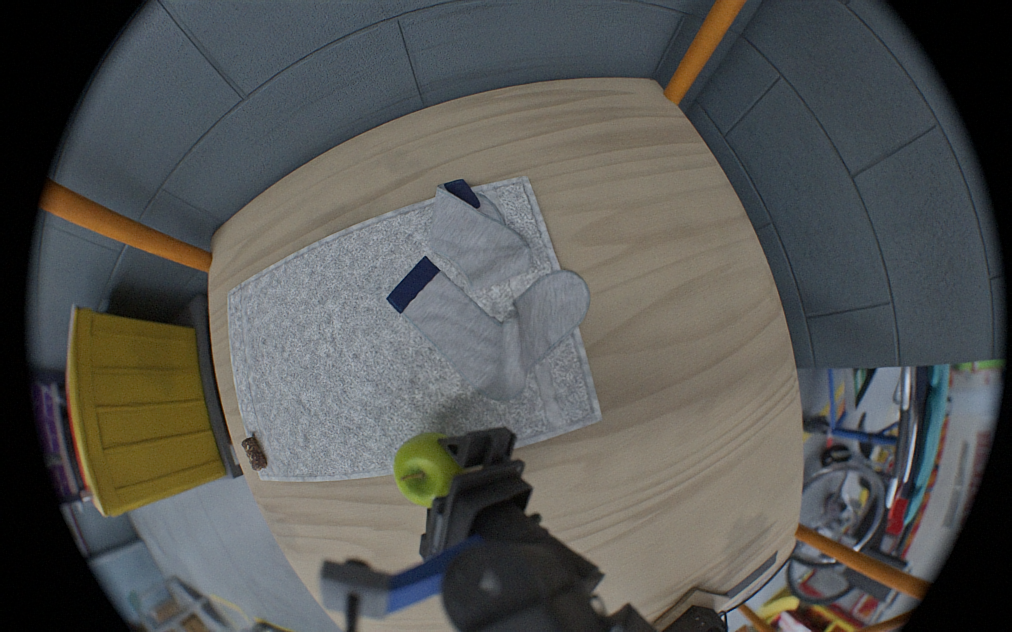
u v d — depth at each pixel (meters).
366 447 0.277
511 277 0.304
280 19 0.094
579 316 0.300
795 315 0.411
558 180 0.325
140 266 0.192
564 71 0.339
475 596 0.086
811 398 0.820
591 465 0.287
